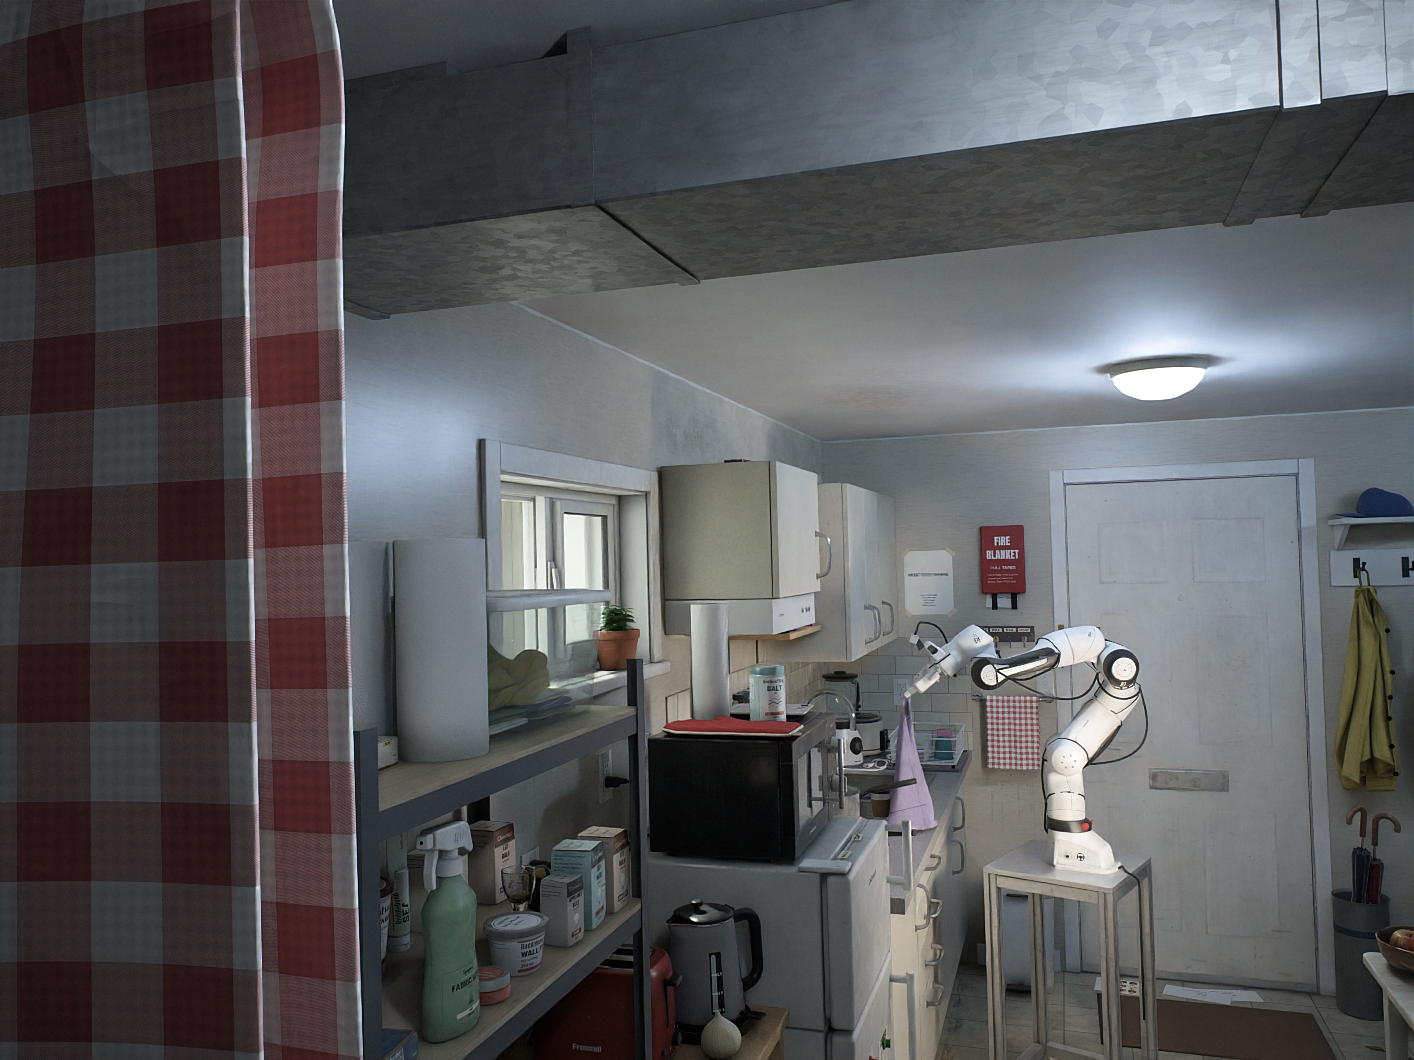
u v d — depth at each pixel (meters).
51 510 0.167
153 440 0.164
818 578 3.241
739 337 2.564
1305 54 0.859
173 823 0.161
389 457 1.737
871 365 2.985
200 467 0.162
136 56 0.164
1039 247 1.868
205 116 0.162
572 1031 1.899
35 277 0.171
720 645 2.524
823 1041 2.193
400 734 1.370
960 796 4.544
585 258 1.246
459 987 1.294
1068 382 3.373
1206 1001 4.198
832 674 4.449
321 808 0.180
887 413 4.002
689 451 3.150
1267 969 4.298
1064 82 0.920
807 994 2.203
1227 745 4.359
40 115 0.170
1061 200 1.082
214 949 0.159
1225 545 4.375
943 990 3.399
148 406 0.165
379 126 1.136
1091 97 0.913
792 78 0.996
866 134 0.973
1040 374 3.207
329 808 0.179
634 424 2.748
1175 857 4.409
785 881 2.223
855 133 0.976
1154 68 0.898
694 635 2.535
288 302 0.183
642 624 2.798
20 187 0.172
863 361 2.921
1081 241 1.838
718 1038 1.932
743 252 1.237
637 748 1.821
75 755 0.165
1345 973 4.049
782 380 3.200
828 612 3.754
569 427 2.381
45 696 0.165
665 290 2.101
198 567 0.161
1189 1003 4.168
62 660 0.165
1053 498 4.578
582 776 2.386
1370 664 4.052
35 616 0.166
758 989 2.236
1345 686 4.099
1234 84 0.878
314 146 0.184
